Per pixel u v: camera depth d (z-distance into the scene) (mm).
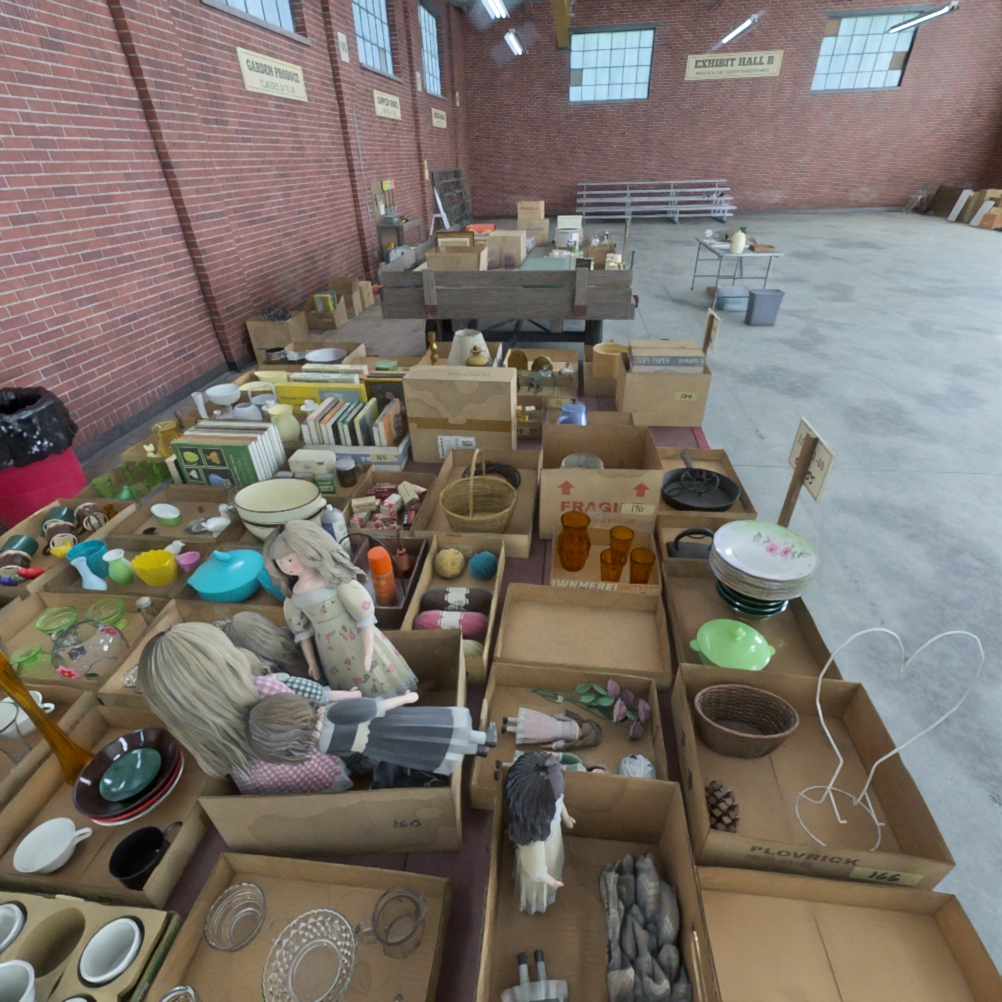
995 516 3052
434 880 839
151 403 4485
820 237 12464
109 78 3969
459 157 15326
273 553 944
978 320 6371
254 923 850
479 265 4653
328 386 2290
